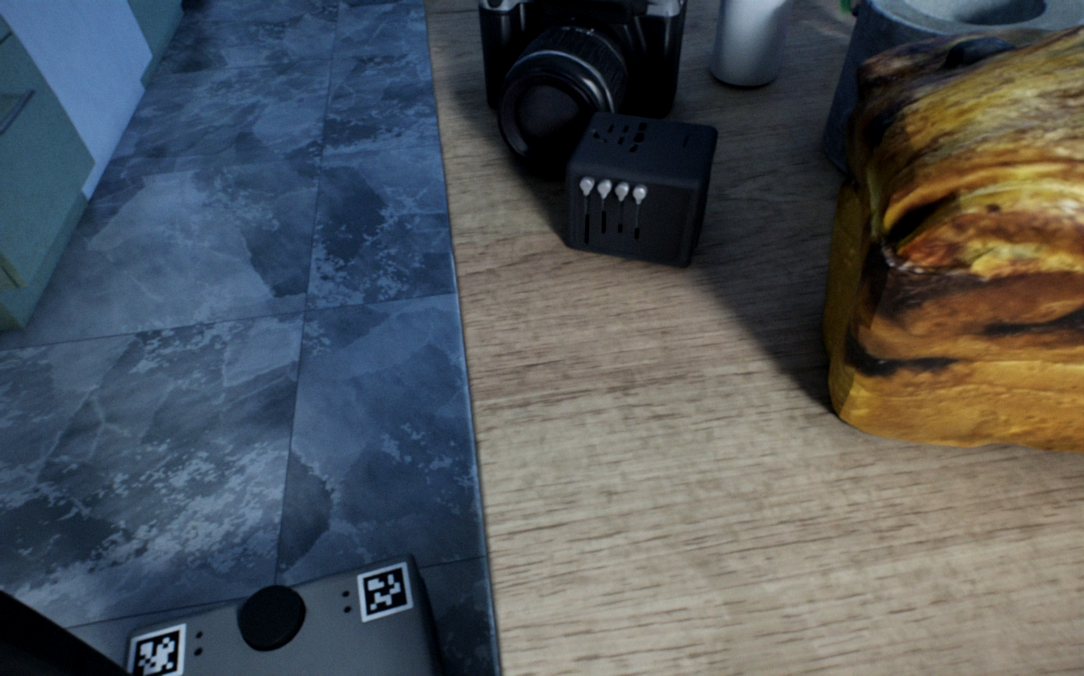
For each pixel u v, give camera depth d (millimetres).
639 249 343
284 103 2005
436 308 1398
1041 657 214
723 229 366
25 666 558
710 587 231
